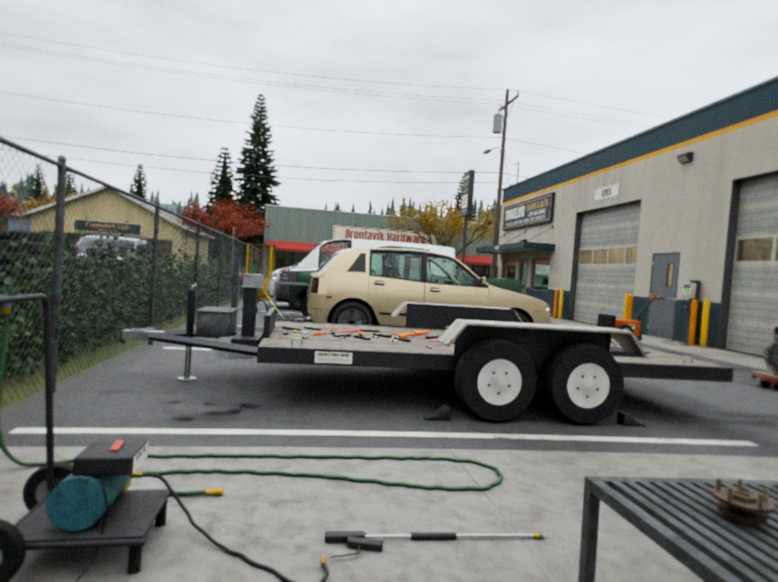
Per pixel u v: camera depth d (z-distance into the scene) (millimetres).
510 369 4168
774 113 10493
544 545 2289
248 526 2276
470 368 4108
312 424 3812
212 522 2294
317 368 5981
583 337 4505
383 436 3640
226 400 4330
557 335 4466
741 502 1483
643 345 11071
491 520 2485
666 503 1591
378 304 7744
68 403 3984
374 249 7871
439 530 2350
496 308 6569
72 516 1887
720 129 11782
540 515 2578
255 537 2189
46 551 2018
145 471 2746
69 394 4238
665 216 13313
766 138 10621
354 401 4567
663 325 13133
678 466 3472
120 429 3450
